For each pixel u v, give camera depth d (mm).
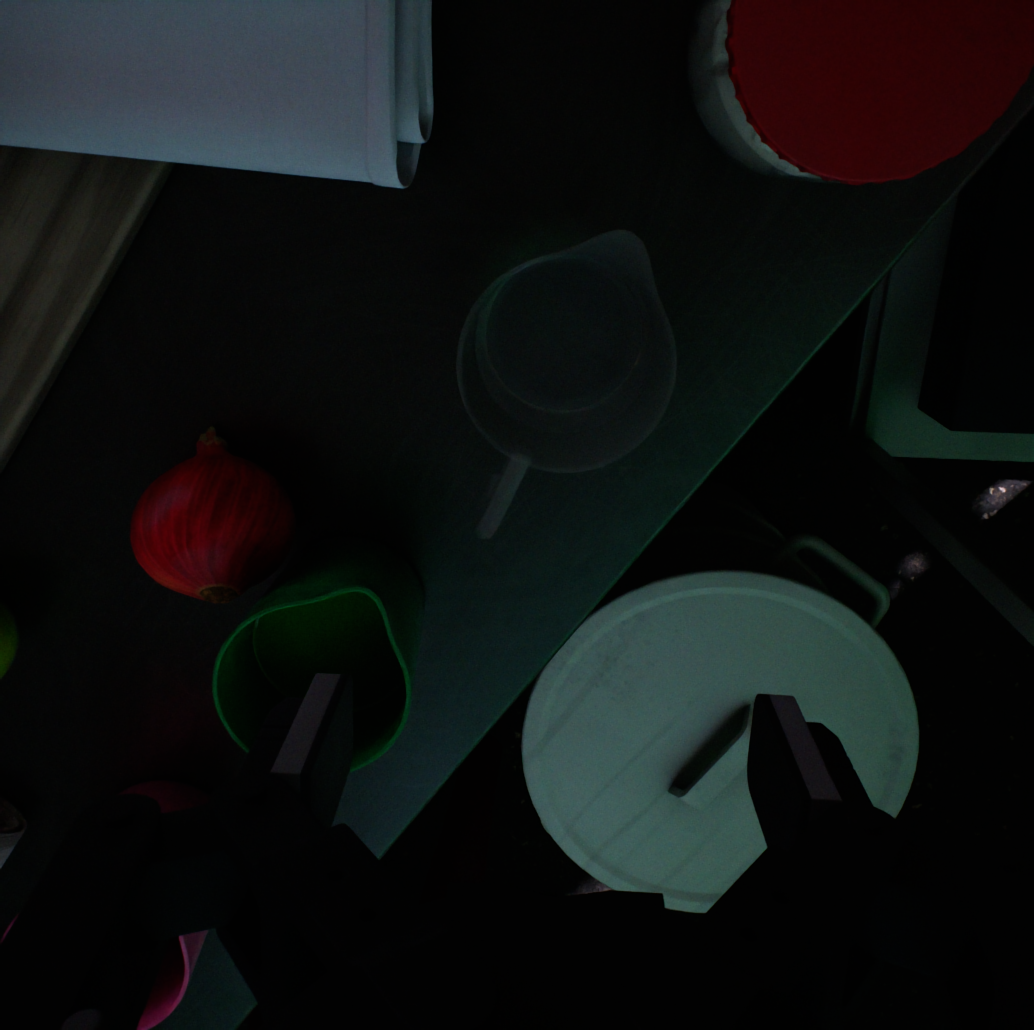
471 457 530
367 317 507
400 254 497
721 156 479
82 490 541
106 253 481
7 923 633
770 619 963
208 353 515
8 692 581
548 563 549
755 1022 122
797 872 143
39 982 128
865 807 167
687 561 1015
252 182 487
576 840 1049
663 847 1046
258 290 504
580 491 535
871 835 160
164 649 571
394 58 382
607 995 129
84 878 145
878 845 158
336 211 491
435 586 555
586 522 541
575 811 1039
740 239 491
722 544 1063
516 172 483
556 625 561
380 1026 119
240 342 513
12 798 604
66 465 536
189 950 520
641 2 459
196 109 405
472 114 475
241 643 495
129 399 524
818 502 1376
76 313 490
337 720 192
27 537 550
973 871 154
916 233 489
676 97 471
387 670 518
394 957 122
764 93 354
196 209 492
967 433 1185
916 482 1037
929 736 1490
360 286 502
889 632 1437
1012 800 1522
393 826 607
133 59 408
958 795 1521
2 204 474
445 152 481
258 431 528
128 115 413
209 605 561
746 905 137
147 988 155
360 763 479
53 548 552
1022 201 1005
